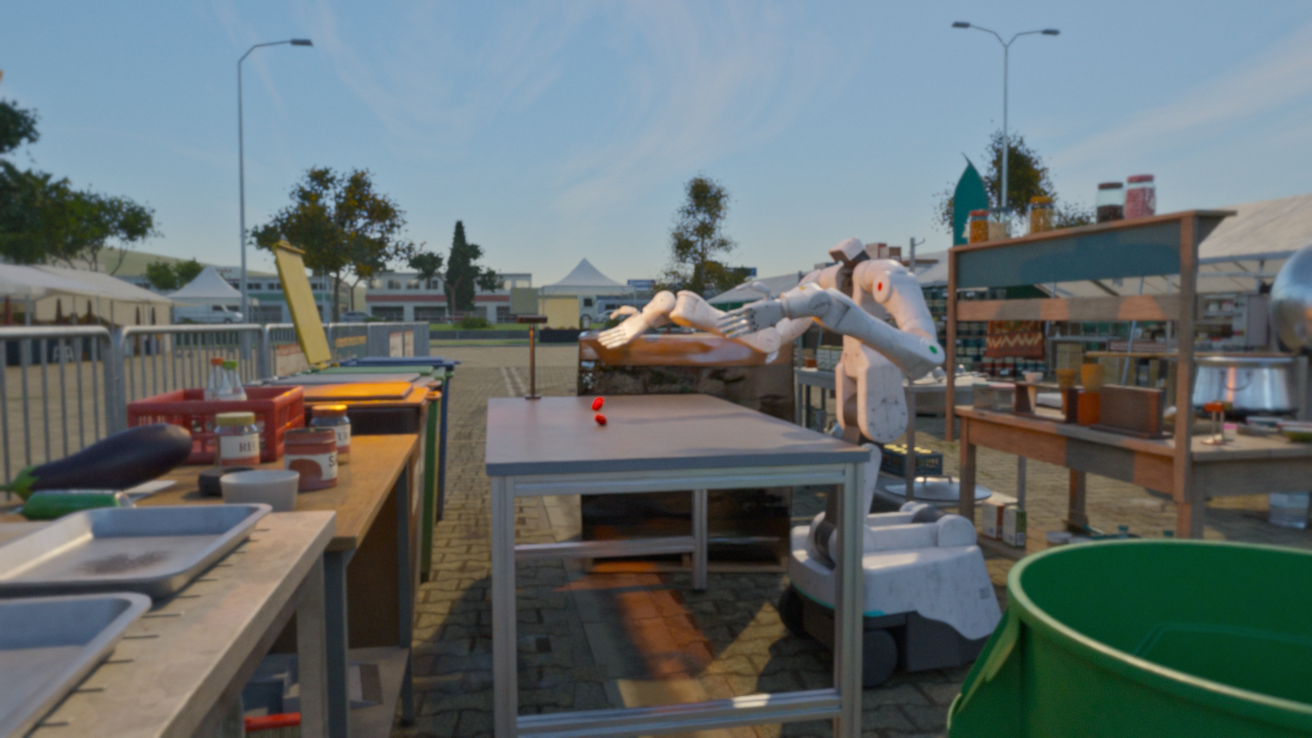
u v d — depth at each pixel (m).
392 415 2.369
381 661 2.198
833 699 1.966
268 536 0.977
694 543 3.407
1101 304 2.703
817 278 2.878
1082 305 2.790
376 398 2.394
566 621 3.118
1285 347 5.251
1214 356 4.983
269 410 1.841
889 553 2.635
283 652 2.389
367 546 2.406
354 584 2.410
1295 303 4.904
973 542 2.759
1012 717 1.017
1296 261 4.977
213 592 0.773
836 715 1.970
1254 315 5.459
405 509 2.266
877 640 2.511
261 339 5.211
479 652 2.819
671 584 3.552
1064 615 1.193
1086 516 3.525
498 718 1.822
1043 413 3.215
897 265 2.480
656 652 2.828
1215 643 1.204
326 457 1.556
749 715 1.941
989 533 3.496
